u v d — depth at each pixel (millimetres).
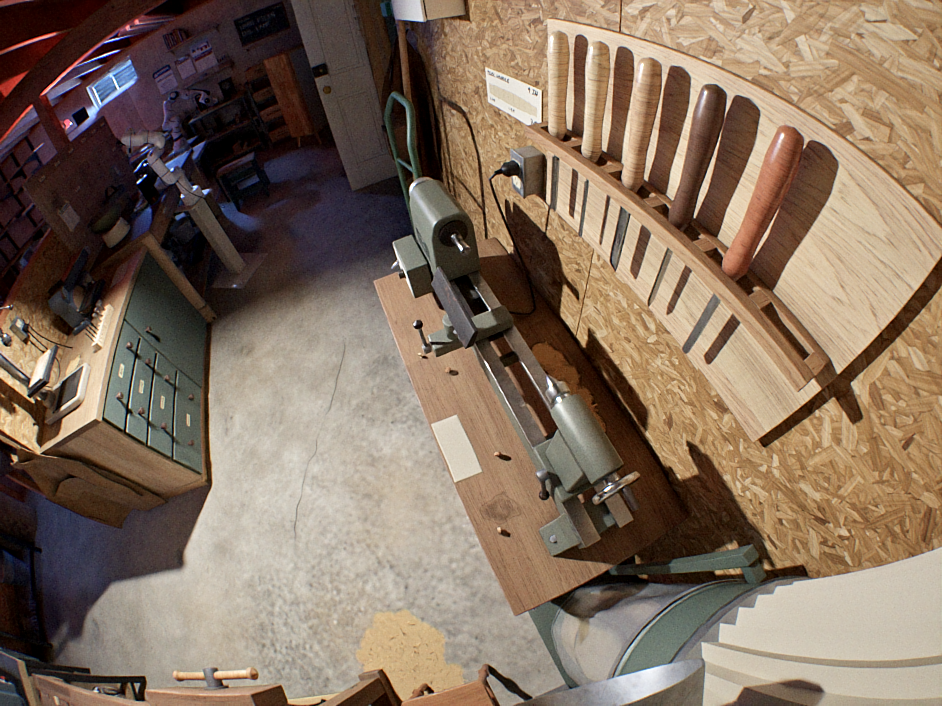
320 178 3135
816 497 337
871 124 145
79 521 1368
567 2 411
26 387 767
